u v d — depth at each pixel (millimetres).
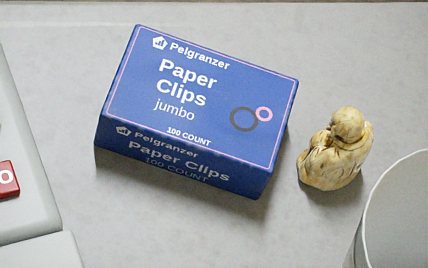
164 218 482
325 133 494
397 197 434
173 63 486
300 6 551
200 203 489
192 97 480
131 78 478
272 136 479
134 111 471
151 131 469
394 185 422
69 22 519
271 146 476
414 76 544
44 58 508
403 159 408
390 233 460
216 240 482
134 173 489
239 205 492
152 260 472
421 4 567
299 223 494
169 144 472
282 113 485
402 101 536
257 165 471
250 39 535
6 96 450
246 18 541
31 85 500
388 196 428
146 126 469
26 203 429
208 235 483
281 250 486
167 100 477
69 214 474
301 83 529
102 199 481
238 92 486
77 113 498
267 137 478
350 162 485
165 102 476
